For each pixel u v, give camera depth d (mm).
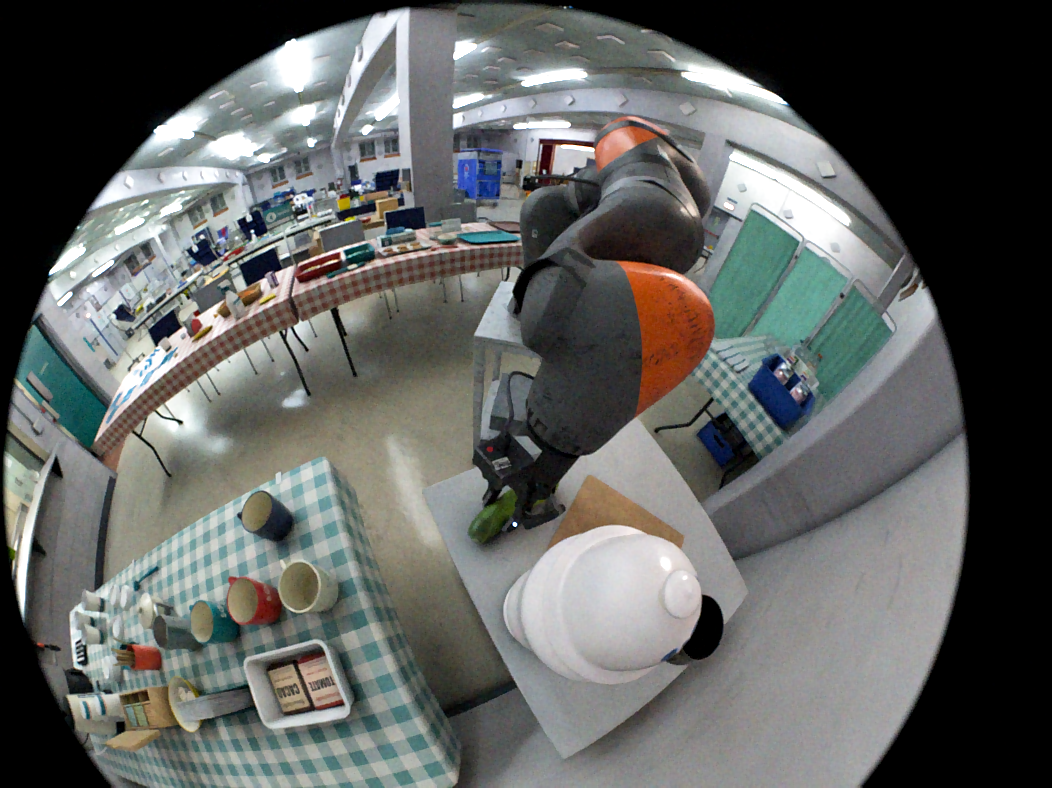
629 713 297
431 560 1215
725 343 997
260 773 241
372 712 361
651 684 317
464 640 1063
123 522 1062
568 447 261
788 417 697
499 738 537
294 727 319
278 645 393
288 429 1515
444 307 2174
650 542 134
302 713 329
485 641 1065
